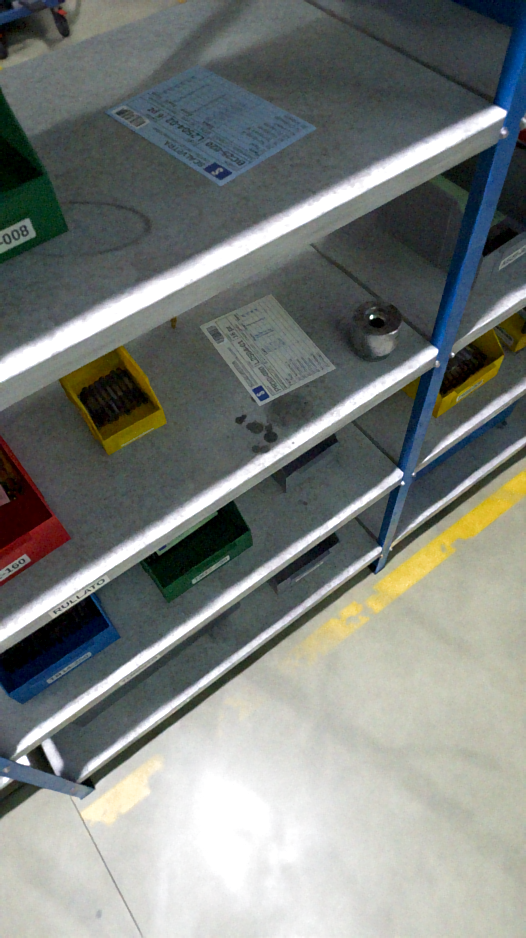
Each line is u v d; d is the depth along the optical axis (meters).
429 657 1.727
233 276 0.622
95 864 1.499
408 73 0.773
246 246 0.614
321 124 0.721
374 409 1.498
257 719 1.658
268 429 0.987
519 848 1.486
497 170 0.776
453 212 1.064
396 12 0.858
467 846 1.492
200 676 1.575
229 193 0.659
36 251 0.621
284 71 0.786
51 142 0.721
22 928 1.438
